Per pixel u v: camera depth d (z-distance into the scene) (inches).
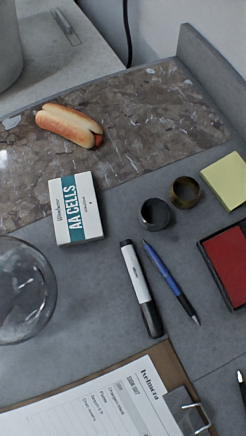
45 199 15.72
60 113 15.73
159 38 21.53
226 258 13.89
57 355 13.11
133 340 13.29
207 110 17.48
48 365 12.95
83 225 14.46
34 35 24.31
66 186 15.13
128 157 16.42
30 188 15.98
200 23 15.44
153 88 18.16
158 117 17.32
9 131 17.38
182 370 12.58
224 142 16.70
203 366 12.74
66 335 13.43
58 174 16.20
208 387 12.37
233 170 15.62
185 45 17.34
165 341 13.08
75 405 12.08
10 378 12.70
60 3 26.39
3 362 12.97
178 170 16.12
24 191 15.93
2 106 21.18
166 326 13.46
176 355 12.86
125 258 14.09
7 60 18.96
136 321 13.58
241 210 15.26
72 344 13.28
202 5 14.14
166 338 13.20
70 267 14.53
